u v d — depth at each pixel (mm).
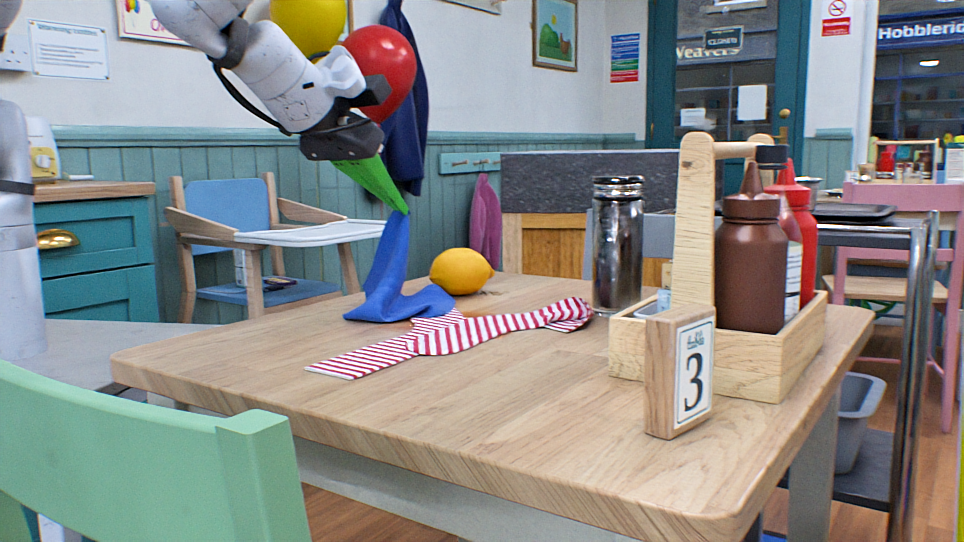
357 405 657
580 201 2312
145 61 2163
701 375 592
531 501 521
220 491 377
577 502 499
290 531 368
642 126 4580
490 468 537
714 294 678
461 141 3462
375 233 1965
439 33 3279
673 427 568
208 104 2348
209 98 2349
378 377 736
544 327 930
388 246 1041
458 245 3527
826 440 989
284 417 363
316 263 2783
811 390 679
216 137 2361
